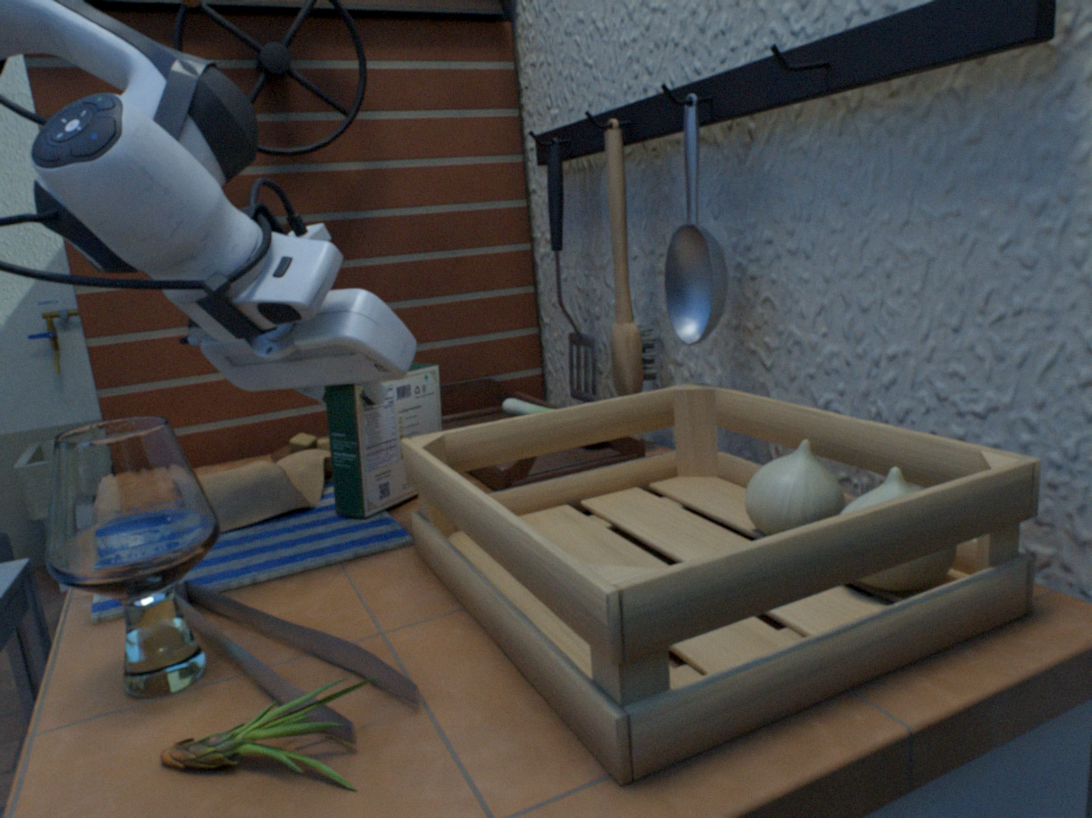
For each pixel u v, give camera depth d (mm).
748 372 779
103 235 540
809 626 475
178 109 599
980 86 516
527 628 452
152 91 603
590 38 934
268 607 591
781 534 394
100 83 895
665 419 753
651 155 863
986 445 557
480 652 502
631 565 581
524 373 1185
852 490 680
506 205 1129
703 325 758
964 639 466
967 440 570
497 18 1086
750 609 388
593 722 387
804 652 409
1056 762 496
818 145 648
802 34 643
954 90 533
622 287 858
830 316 669
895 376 618
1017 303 519
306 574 645
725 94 695
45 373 3041
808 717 410
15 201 2910
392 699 458
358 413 726
